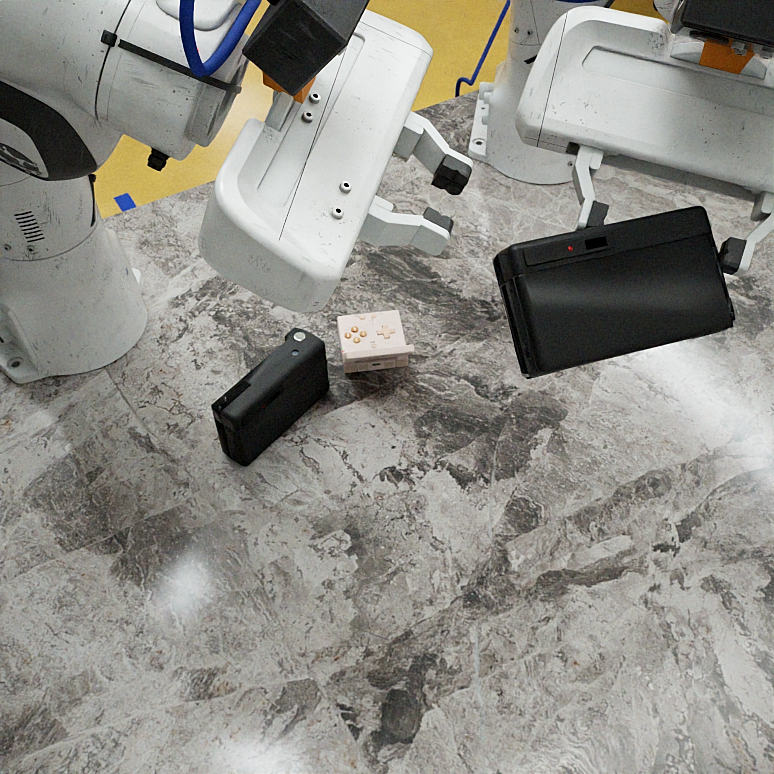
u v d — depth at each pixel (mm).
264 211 440
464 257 1048
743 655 729
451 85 2720
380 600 768
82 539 813
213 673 729
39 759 688
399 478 849
